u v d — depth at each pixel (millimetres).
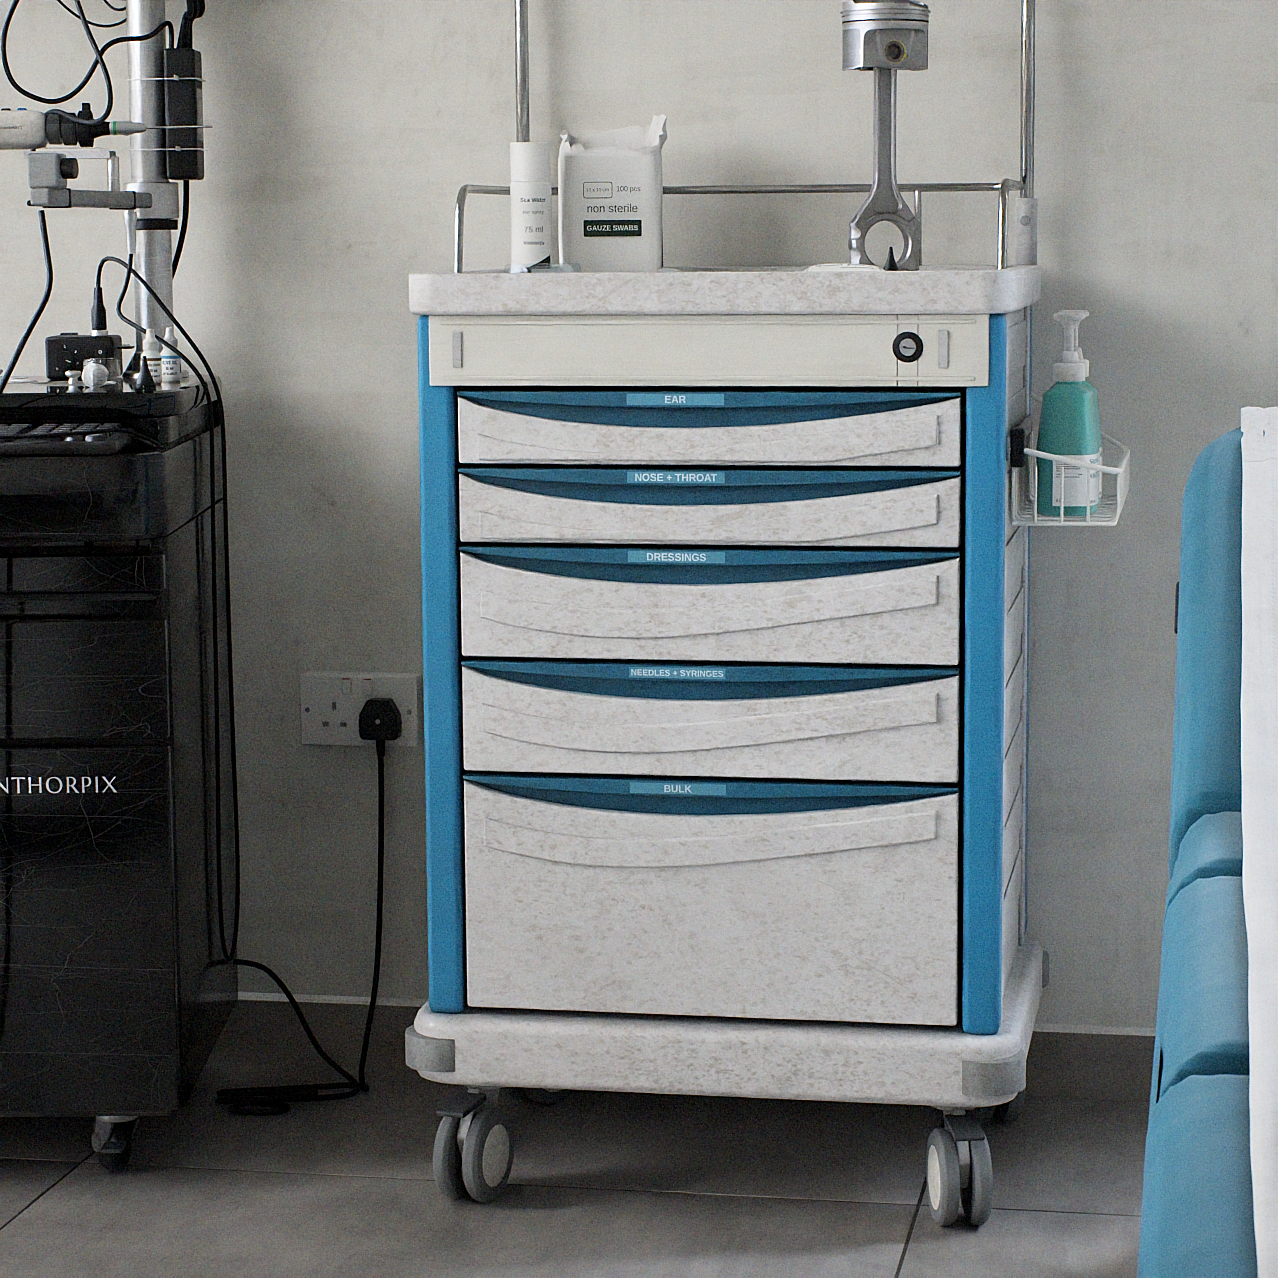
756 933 3133
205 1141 3459
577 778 3147
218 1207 3223
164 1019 3239
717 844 3123
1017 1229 3132
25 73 3683
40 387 3372
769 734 3098
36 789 3205
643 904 3151
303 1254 3072
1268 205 3435
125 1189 3286
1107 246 3473
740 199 3544
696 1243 3097
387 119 3608
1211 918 1766
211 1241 3114
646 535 3095
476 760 3164
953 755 3071
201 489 3454
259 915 3769
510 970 3187
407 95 3600
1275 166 3428
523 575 3129
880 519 3049
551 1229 3144
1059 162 3471
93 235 3694
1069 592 3533
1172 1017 1609
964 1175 3125
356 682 3672
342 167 3626
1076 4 3445
